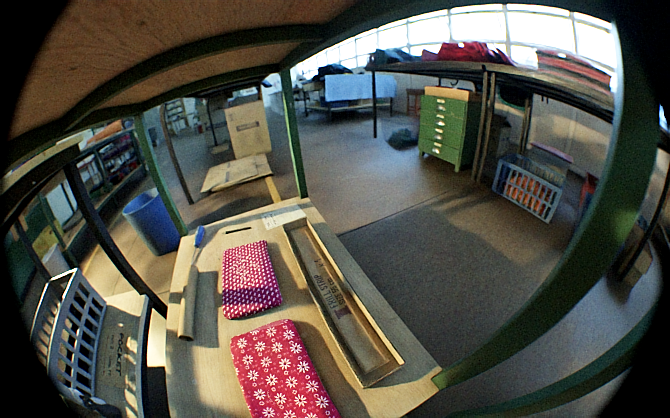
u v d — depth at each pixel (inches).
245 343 12.27
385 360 11.25
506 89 68.05
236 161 80.92
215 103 115.37
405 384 9.76
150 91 12.76
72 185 6.90
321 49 12.24
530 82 34.66
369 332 13.35
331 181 59.50
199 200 56.92
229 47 8.01
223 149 109.53
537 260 25.92
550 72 20.30
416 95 141.53
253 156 84.89
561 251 25.35
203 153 113.66
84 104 4.22
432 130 62.89
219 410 7.58
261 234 25.09
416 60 68.97
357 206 47.41
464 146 54.82
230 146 116.37
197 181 71.61
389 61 64.86
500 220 37.60
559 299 2.75
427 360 11.00
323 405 8.47
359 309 15.53
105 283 25.00
